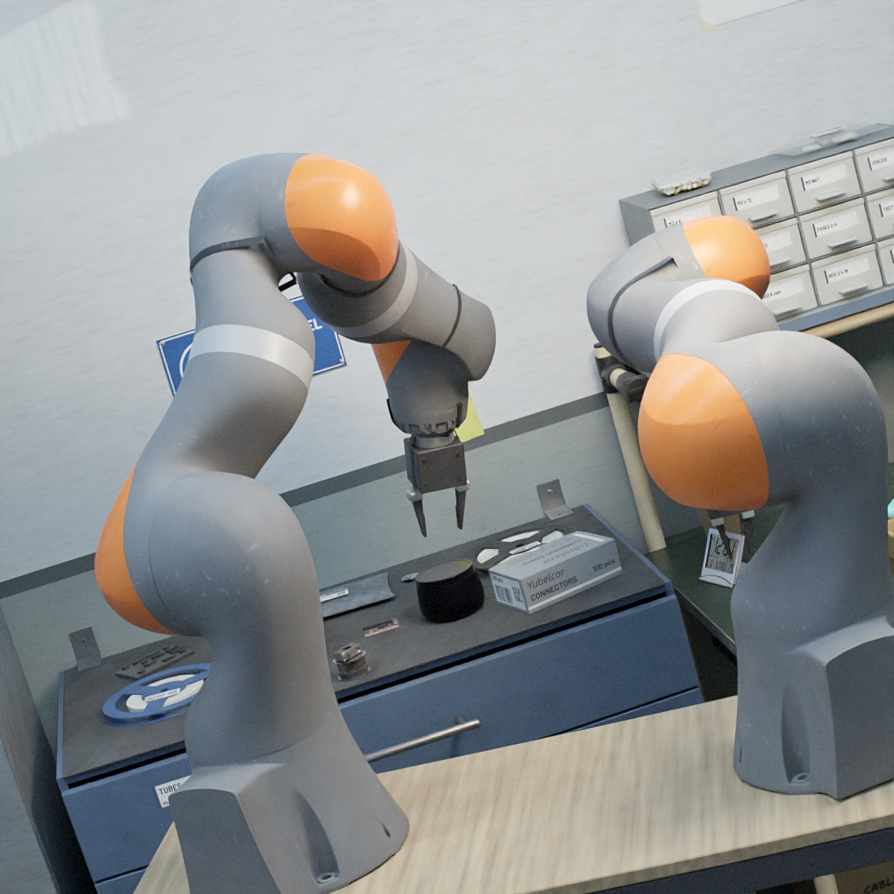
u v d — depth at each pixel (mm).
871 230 3069
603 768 2336
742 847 2051
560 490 3261
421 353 2706
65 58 3023
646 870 2068
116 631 3184
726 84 3197
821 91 3224
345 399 3182
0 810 2704
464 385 2770
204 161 3084
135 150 3064
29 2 3000
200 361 2285
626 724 2441
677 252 2468
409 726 2747
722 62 3190
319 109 3100
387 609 3009
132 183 3072
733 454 2061
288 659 2195
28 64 3016
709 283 2325
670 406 2093
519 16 3125
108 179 3065
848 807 2064
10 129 3028
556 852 2159
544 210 3183
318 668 2237
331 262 2389
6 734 2745
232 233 2366
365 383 3183
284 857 2198
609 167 3189
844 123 3239
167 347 3121
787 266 3056
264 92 3082
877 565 2120
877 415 2102
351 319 2541
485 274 3185
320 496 3202
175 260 3103
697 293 2308
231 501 2177
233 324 2288
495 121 3147
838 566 2100
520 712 2769
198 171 3085
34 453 3116
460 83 3128
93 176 3060
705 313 2255
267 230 2361
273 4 3061
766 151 3226
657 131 3191
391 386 2760
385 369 2751
